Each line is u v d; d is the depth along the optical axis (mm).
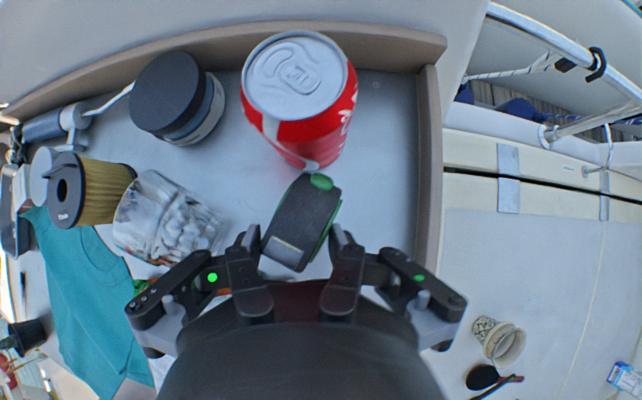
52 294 256
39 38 121
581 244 375
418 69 204
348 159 224
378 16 168
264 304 76
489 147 401
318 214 158
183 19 169
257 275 97
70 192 156
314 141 124
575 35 386
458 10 136
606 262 363
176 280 98
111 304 243
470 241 404
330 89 109
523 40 541
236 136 232
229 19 178
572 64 173
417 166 219
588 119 259
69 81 191
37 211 248
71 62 185
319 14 174
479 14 133
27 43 118
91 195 171
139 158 241
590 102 673
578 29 357
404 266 112
